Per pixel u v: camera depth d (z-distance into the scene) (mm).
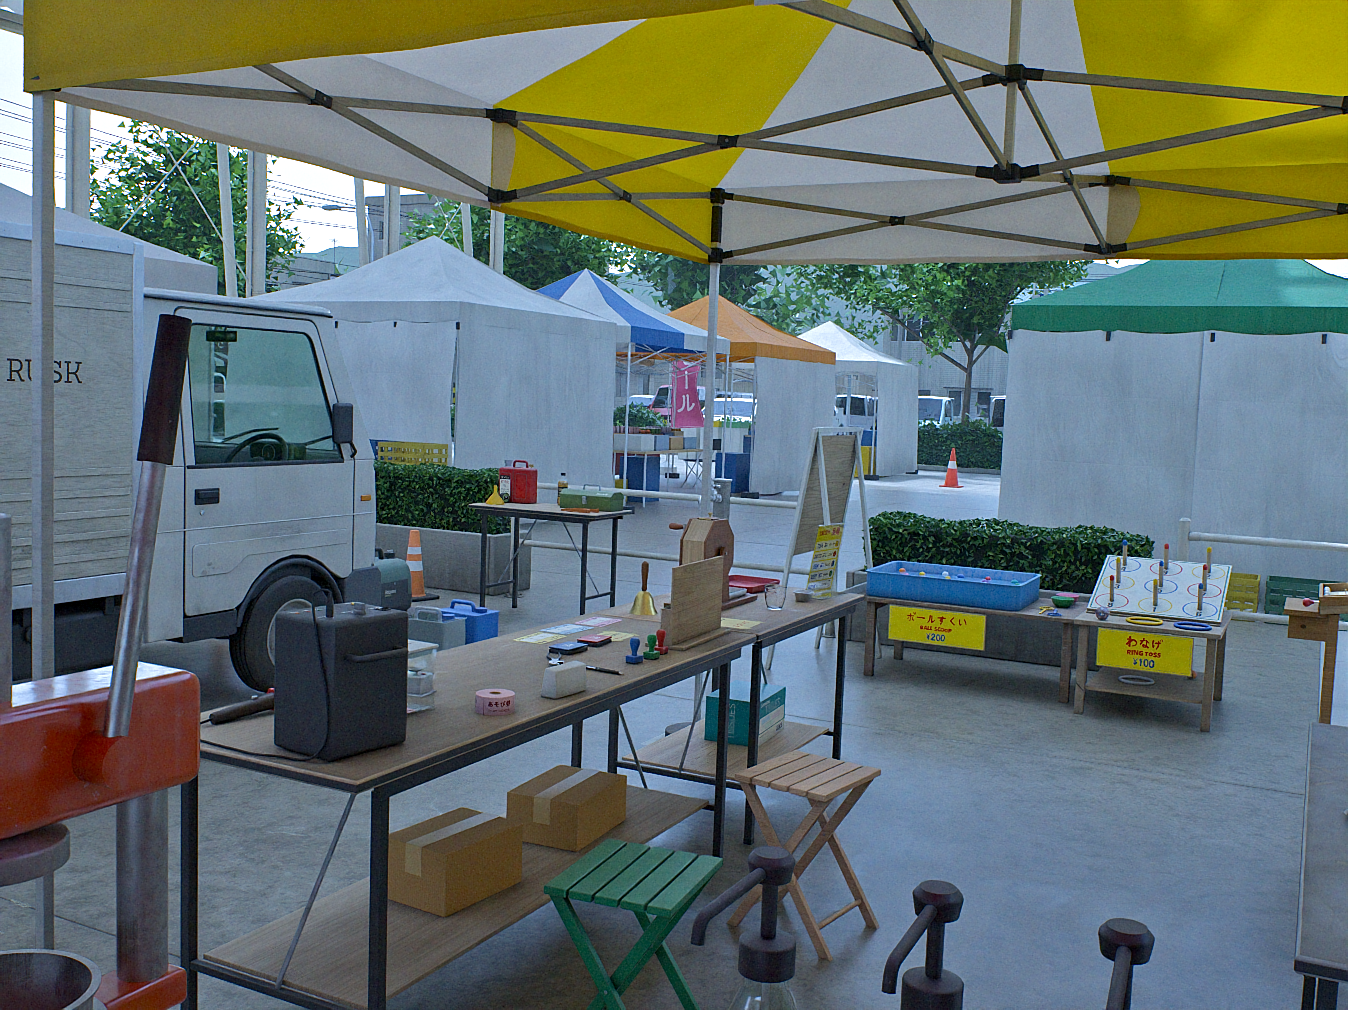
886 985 720
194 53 2203
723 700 3806
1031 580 6504
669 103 4080
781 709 4683
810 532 6815
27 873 762
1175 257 4334
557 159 4080
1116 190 4408
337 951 2719
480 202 3727
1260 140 4050
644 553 8301
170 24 2230
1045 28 3776
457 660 3354
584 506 7869
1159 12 3600
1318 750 2759
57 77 2373
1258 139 4047
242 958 2667
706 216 5054
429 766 2480
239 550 5436
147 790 848
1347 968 1663
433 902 2932
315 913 2911
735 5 1742
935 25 3869
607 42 3563
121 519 4878
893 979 720
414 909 2956
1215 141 4108
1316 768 2614
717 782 3830
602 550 8440
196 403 9635
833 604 4531
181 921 2672
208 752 2456
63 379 4610
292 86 2983
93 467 4750
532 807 3415
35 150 2423
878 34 2192
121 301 4808
